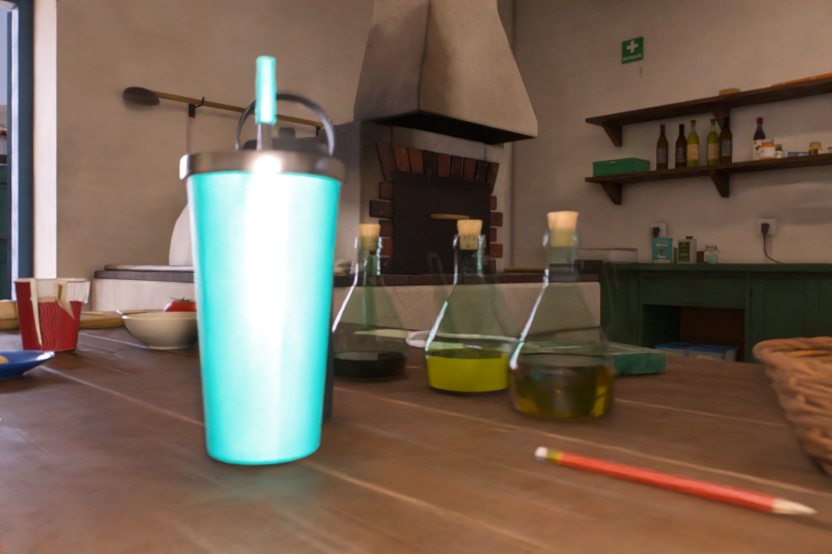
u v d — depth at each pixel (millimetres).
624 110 4212
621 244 4228
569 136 4495
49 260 2804
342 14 3751
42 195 2869
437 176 2371
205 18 3184
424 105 2077
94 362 816
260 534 299
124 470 390
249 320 388
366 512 326
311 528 306
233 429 395
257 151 378
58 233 2749
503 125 2348
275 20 3451
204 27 3181
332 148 521
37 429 485
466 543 290
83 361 824
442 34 2193
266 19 3415
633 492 358
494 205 2604
